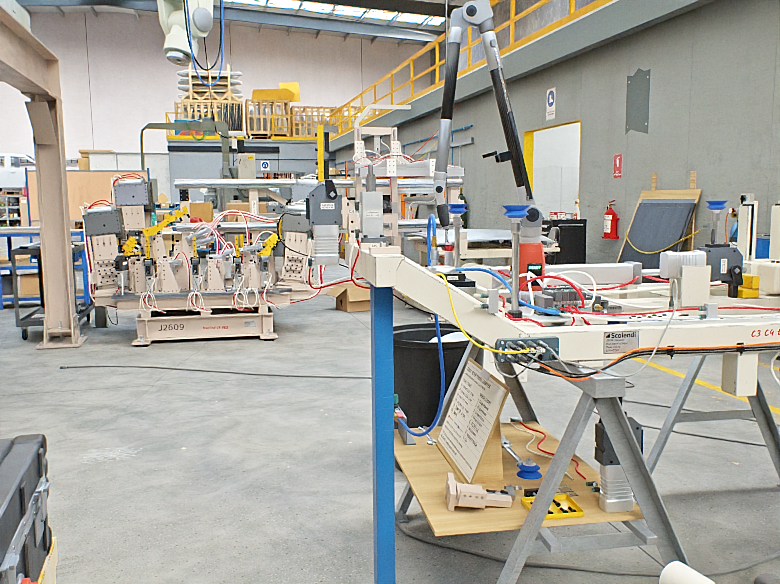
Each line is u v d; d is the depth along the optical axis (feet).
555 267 8.504
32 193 47.525
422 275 6.329
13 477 3.722
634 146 29.761
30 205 47.578
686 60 26.410
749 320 6.765
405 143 63.974
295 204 24.568
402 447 8.600
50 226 21.223
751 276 8.318
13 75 16.951
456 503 6.821
